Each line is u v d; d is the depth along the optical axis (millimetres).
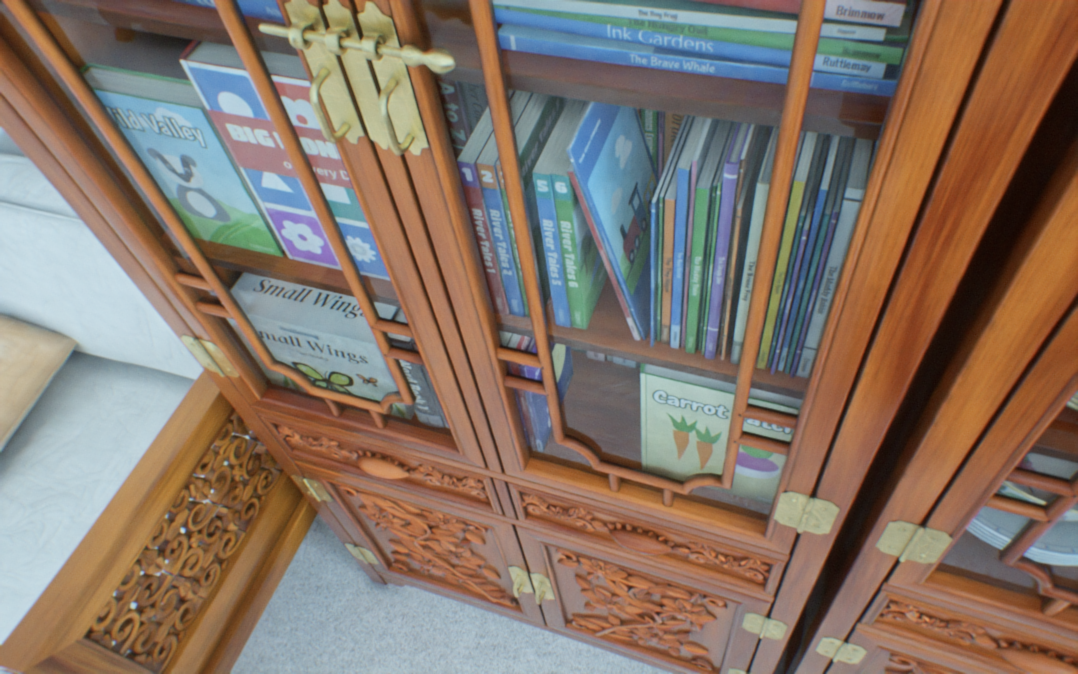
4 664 1124
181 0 680
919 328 617
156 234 937
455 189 680
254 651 1820
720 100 552
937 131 481
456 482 1208
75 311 1566
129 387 1707
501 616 1810
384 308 1069
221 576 1498
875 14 490
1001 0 416
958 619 1014
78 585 1176
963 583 947
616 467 1006
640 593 1329
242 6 654
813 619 1375
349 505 1501
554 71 588
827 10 498
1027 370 622
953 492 781
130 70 909
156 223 988
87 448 1633
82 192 881
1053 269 534
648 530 1124
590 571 1323
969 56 440
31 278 1530
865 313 624
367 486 1352
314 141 766
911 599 1000
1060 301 553
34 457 1636
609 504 1083
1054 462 1011
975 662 1083
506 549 1376
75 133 814
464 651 1775
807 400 737
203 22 664
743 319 750
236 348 1113
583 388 1191
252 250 966
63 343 1645
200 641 1463
